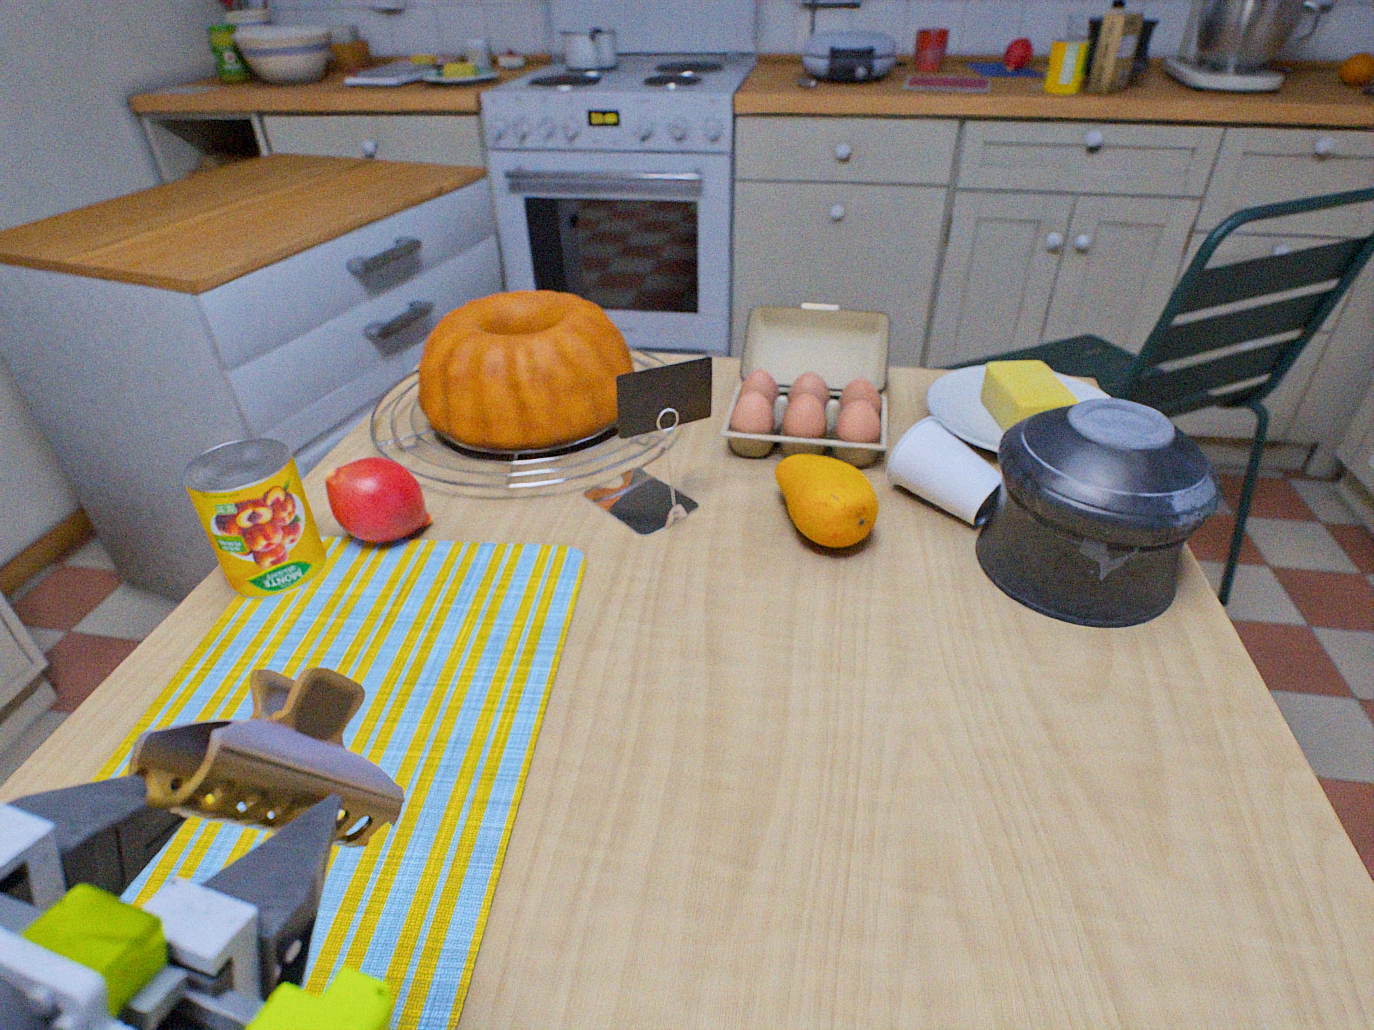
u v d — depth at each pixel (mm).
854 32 1910
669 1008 380
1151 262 1858
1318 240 1767
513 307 836
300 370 1390
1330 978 382
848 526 629
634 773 489
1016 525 599
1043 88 1760
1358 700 1486
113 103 1979
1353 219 1731
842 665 559
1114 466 540
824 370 878
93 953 158
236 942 180
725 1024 373
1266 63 2031
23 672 1439
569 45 2114
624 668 561
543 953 402
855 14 2166
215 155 2247
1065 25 2100
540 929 412
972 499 662
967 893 423
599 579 640
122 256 1282
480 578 641
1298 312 1318
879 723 517
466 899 424
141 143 2074
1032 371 813
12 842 187
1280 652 1591
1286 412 2002
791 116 1805
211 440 1377
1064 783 477
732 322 2112
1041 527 574
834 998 382
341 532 697
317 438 1465
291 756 241
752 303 2073
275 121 2001
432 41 2379
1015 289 1949
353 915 417
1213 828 450
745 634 586
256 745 229
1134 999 378
